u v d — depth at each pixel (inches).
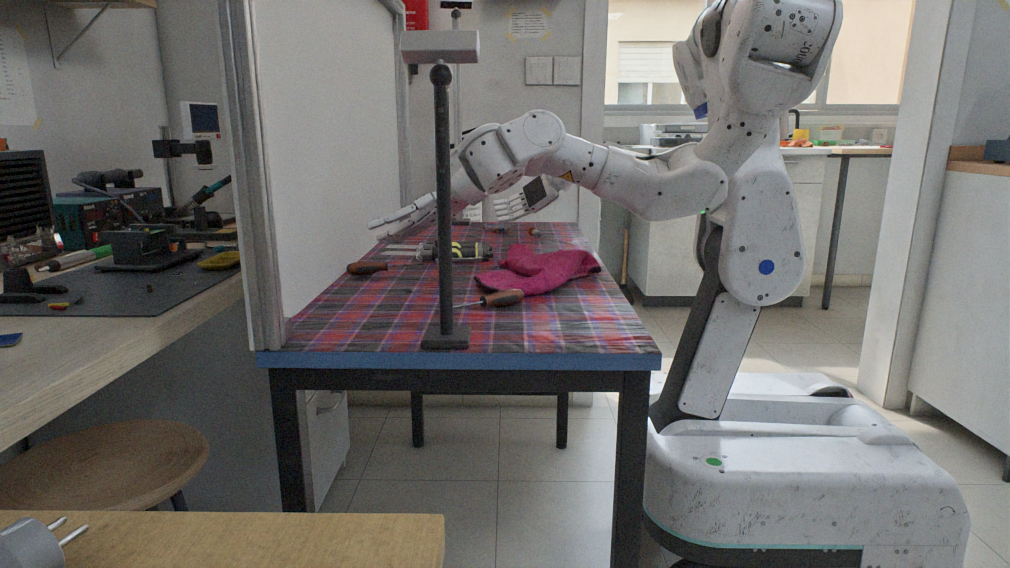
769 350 112.07
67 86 62.05
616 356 30.57
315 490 60.35
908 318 85.44
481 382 31.49
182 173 82.26
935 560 45.60
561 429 77.19
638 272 143.46
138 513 15.84
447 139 29.42
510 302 38.28
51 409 23.71
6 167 42.91
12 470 37.76
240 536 14.95
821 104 148.19
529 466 73.95
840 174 129.62
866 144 140.97
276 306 30.61
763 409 56.32
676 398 51.66
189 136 59.29
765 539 45.38
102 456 39.35
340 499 67.44
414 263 50.63
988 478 71.35
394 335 33.21
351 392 89.45
